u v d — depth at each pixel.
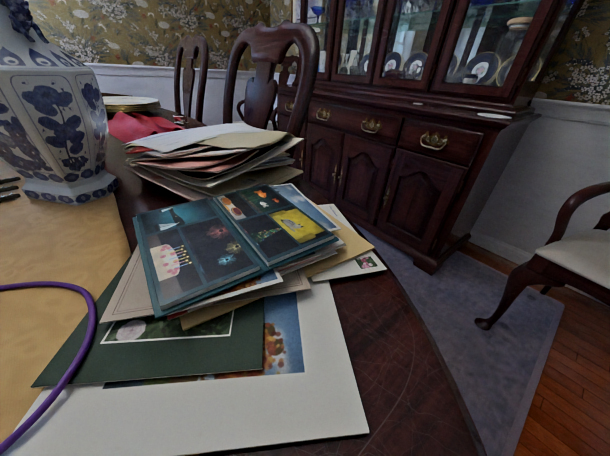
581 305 1.260
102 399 0.159
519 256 1.495
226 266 0.218
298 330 0.210
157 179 0.410
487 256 1.565
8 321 0.205
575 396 0.889
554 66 1.155
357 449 0.150
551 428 0.802
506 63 1.192
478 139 0.997
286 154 0.545
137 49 1.997
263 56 0.649
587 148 1.157
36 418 0.143
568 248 0.835
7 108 0.274
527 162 1.338
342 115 1.485
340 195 1.722
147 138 0.507
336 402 0.166
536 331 1.103
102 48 1.871
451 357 0.978
